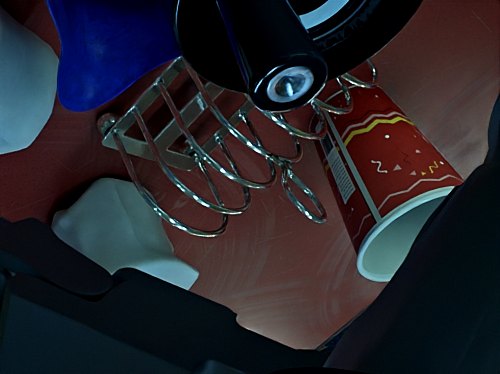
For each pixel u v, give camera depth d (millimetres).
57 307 166
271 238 785
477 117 766
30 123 476
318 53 293
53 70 488
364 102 661
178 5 342
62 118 588
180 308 175
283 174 535
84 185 644
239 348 168
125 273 185
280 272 833
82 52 393
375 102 662
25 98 470
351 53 390
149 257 609
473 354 147
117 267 604
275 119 528
